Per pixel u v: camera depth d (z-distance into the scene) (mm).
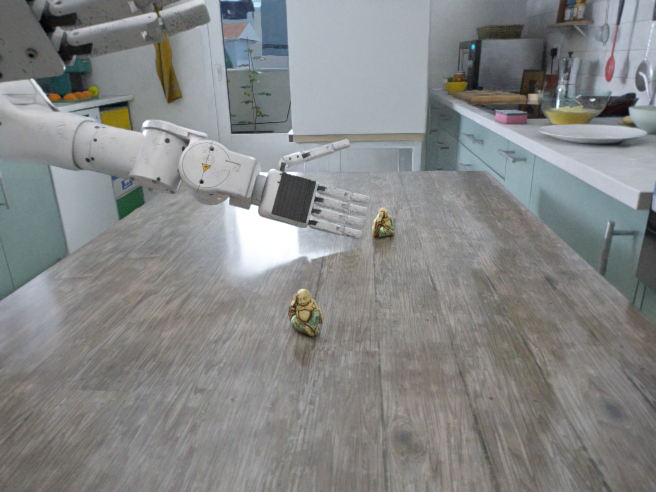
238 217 975
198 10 311
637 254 835
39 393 468
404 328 562
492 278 682
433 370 486
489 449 387
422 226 896
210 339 551
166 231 905
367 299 632
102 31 302
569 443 391
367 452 388
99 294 665
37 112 769
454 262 737
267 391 462
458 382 468
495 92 2453
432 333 551
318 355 516
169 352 528
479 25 3121
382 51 2139
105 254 804
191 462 382
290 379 478
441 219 931
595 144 1150
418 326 566
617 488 350
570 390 452
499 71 2738
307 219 800
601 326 556
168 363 509
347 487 357
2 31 280
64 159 761
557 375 474
